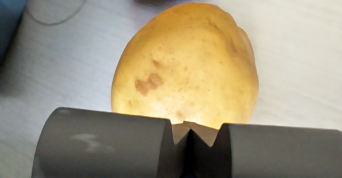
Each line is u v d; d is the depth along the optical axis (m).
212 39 0.212
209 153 0.092
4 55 0.343
